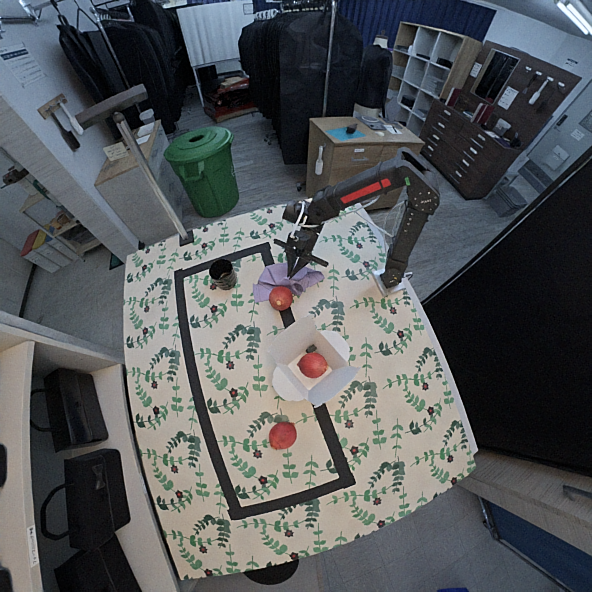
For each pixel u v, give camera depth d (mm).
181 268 726
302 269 707
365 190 411
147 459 468
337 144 1190
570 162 2196
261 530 406
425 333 646
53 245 1470
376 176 367
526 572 675
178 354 606
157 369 583
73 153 865
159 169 1412
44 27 496
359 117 1363
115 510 381
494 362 834
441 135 2100
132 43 916
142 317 649
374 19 2623
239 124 2874
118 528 359
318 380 590
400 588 754
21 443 216
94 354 517
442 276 1755
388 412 551
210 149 1322
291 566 599
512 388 735
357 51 992
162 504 414
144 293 685
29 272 1616
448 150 2118
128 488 460
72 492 318
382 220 1987
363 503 442
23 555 135
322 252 758
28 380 277
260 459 497
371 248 771
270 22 1073
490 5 1578
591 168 291
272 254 751
